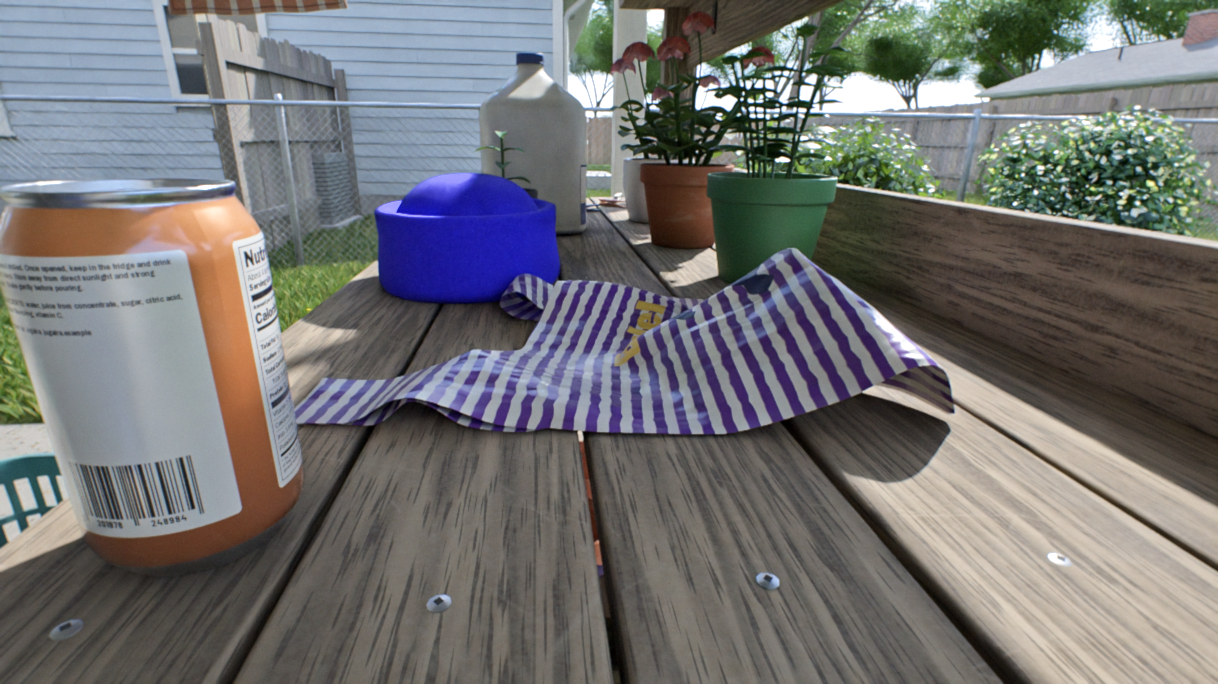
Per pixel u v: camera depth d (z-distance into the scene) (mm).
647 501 234
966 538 214
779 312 320
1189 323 305
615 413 299
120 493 171
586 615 177
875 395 334
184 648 164
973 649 168
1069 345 374
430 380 304
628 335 414
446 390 296
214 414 176
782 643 169
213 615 176
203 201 169
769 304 327
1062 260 378
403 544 207
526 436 283
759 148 566
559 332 407
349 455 268
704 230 764
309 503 230
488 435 283
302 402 311
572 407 295
